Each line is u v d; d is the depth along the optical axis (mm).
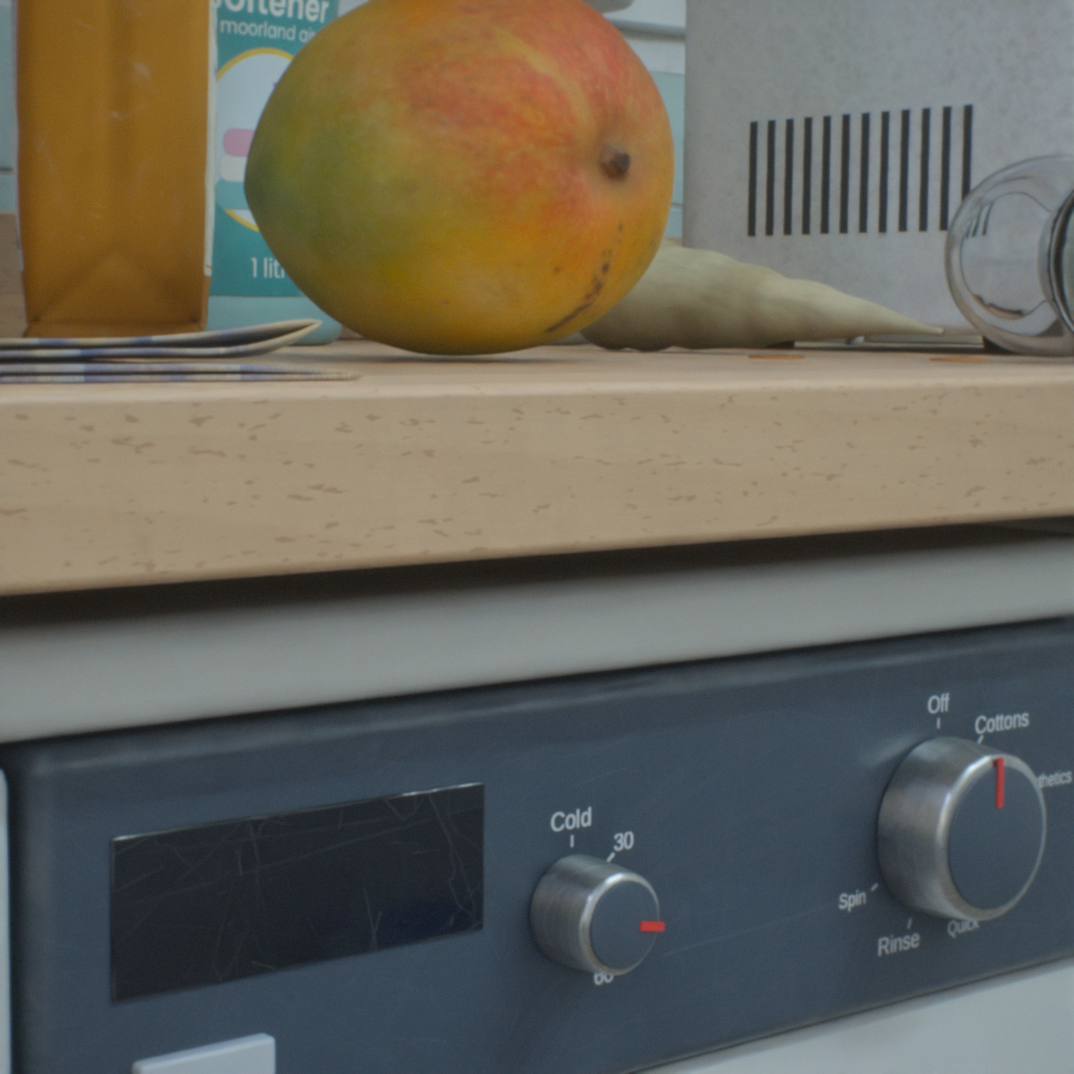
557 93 663
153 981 495
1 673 469
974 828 631
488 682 553
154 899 494
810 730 620
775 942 618
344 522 475
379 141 655
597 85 676
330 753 521
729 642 600
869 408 573
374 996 534
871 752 636
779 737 613
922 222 951
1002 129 918
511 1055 562
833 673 624
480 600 548
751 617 604
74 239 797
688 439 535
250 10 944
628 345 931
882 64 964
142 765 490
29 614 496
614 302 712
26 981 481
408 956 540
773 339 888
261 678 509
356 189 659
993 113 921
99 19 789
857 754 633
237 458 458
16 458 428
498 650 551
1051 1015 706
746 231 1030
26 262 799
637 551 641
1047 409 617
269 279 959
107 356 492
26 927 480
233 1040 510
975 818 631
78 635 481
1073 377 625
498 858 555
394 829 533
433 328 688
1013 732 675
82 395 436
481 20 666
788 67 1005
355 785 526
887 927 647
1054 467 621
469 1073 554
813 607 619
